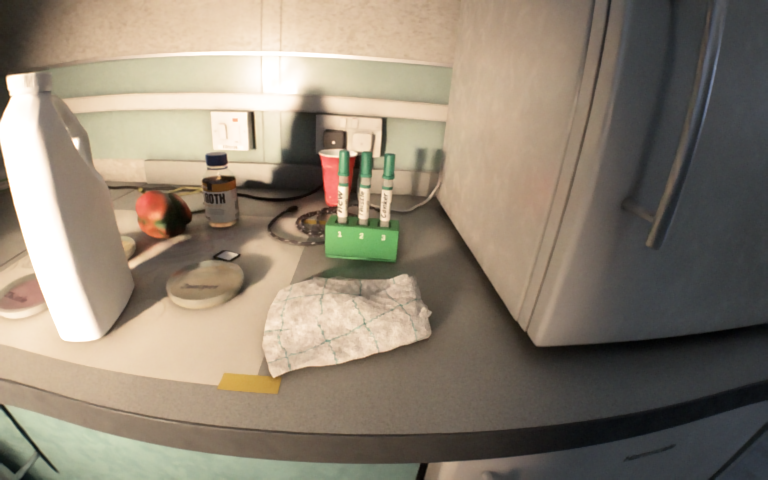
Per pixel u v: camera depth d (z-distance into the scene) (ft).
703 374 0.900
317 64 2.202
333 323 0.996
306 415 0.766
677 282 0.885
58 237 0.732
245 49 2.132
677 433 0.993
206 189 1.640
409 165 2.525
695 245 0.834
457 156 1.872
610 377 0.919
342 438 0.722
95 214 0.882
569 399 0.845
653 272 0.861
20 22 1.832
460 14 1.863
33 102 0.618
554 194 0.909
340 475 1.016
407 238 1.806
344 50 2.178
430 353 1.003
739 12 0.573
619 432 0.808
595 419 0.779
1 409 0.895
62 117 0.786
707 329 0.992
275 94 2.215
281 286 1.282
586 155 0.756
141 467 1.007
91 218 0.859
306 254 1.548
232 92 2.239
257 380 0.848
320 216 2.017
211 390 0.797
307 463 0.978
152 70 2.129
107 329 0.910
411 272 1.465
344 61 2.204
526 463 0.941
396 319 1.000
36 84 0.615
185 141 2.354
